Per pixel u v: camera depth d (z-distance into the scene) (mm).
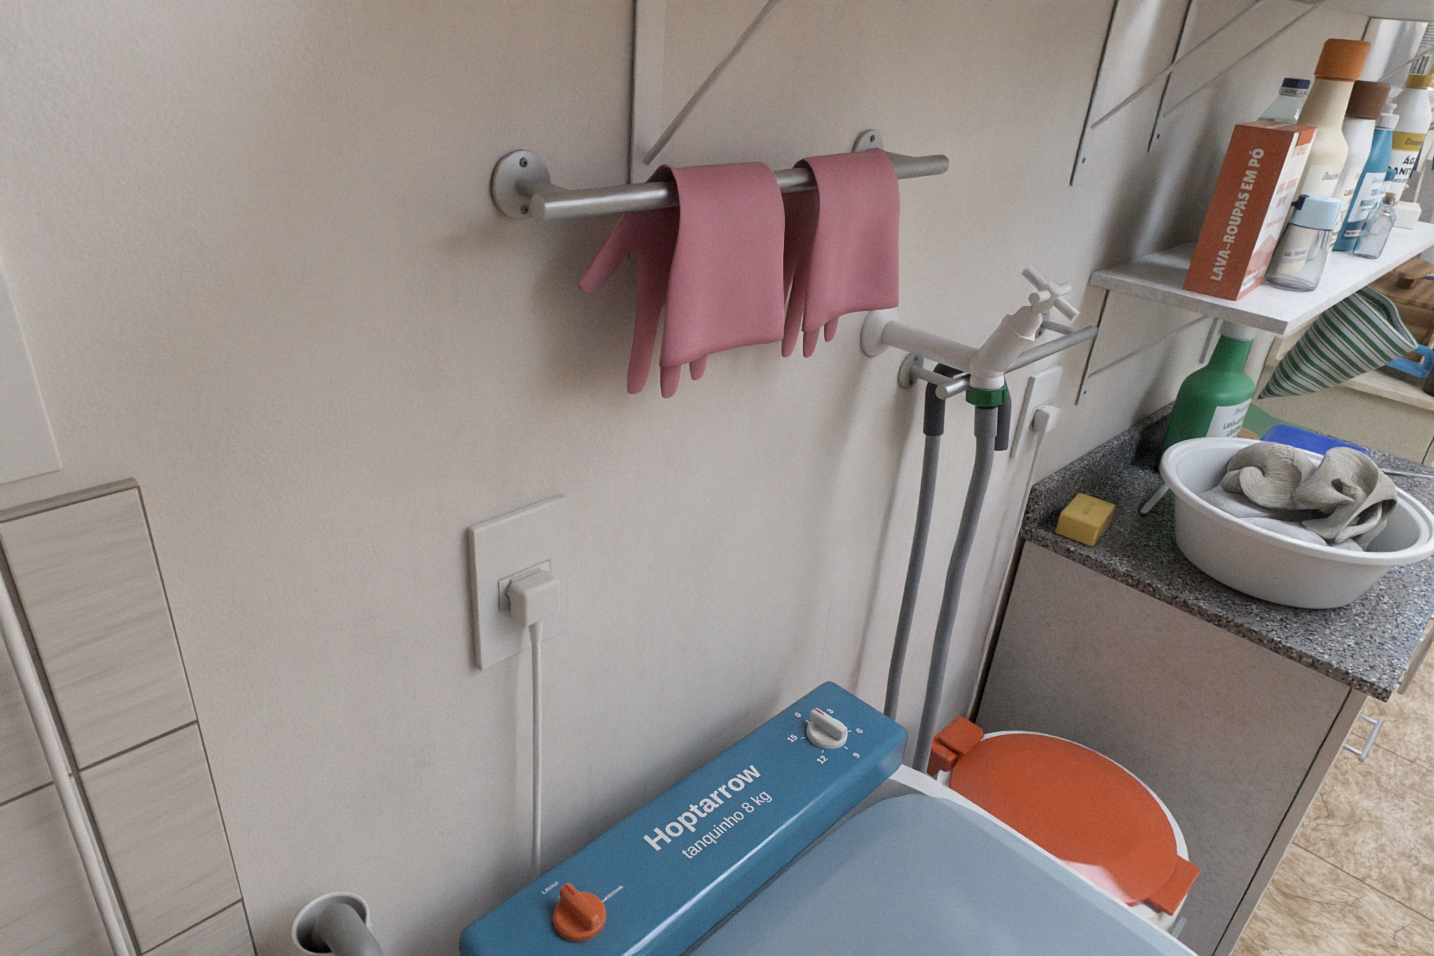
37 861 506
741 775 892
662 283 627
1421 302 2220
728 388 794
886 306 750
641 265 612
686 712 948
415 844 732
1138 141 1207
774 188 625
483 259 572
